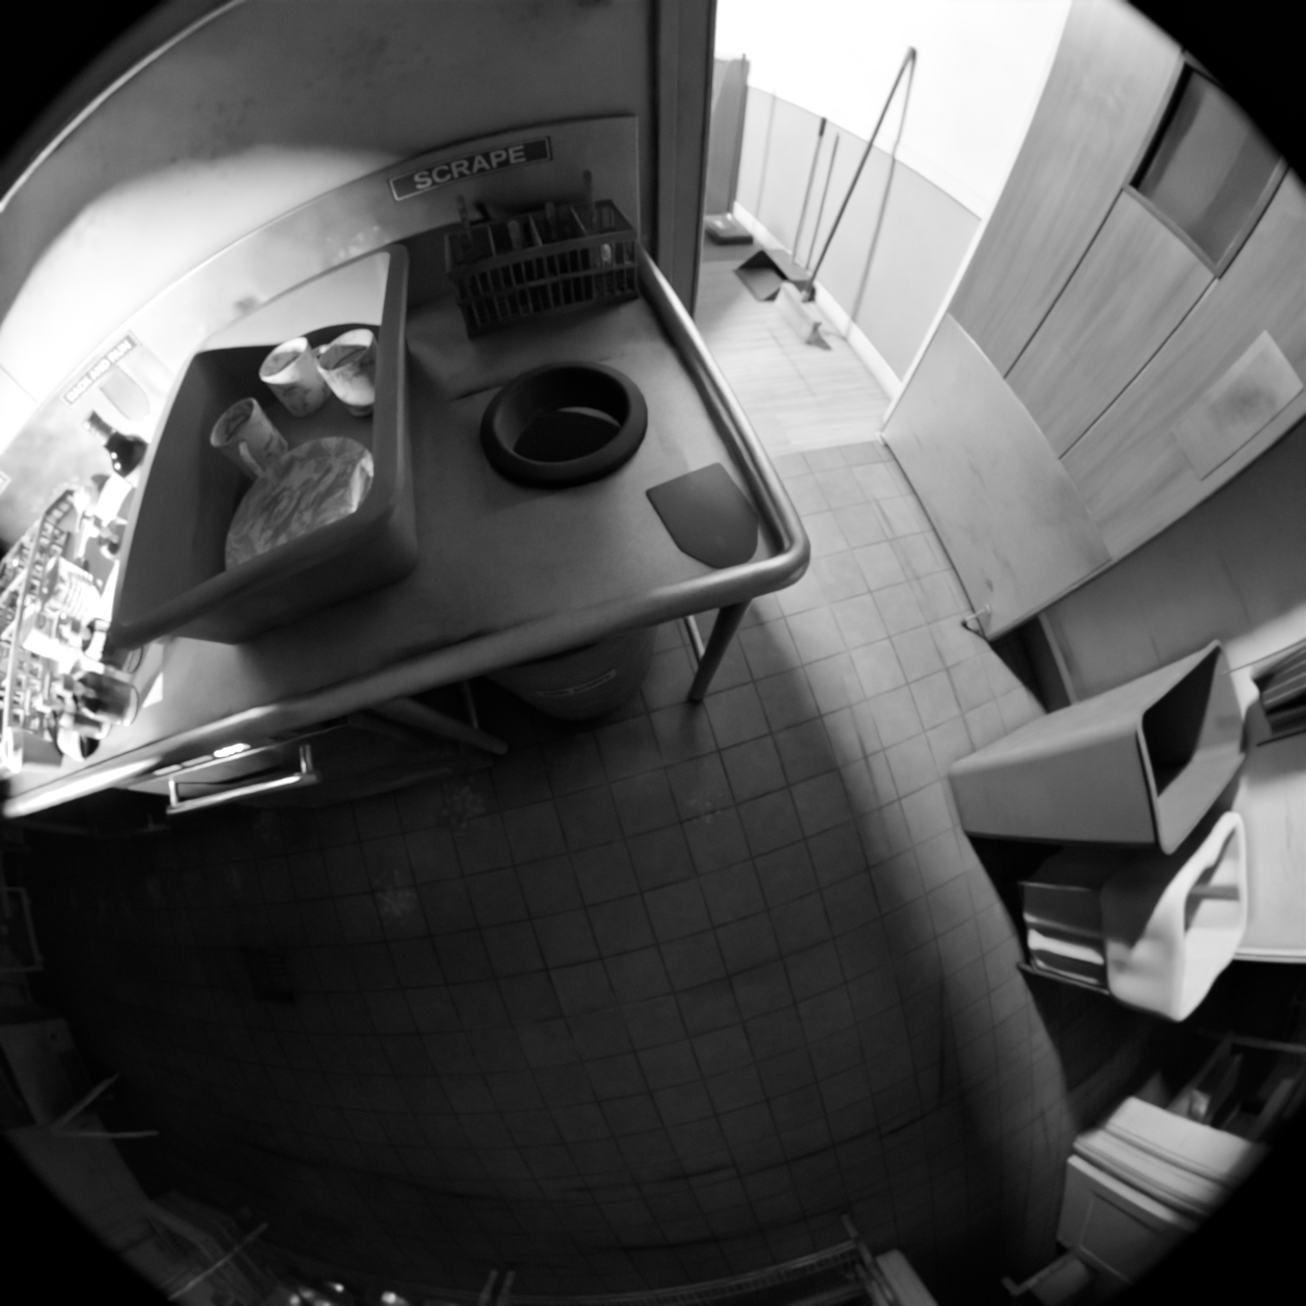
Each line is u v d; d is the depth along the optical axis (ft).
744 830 4.166
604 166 1.714
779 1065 3.466
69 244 0.614
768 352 5.836
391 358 1.315
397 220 1.658
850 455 5.316
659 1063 3.514
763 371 5.717
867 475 5.234
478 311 2.116
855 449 5.345
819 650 4.633
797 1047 3.519
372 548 1.348
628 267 1.913
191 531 1.500
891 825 4.131
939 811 4.147
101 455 1.813
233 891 3.886
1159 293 1.371
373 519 1.129
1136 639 3.007
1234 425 1.256
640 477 1.777
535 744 4.408
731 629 2.625
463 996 3.703
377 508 1.137
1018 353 2.910
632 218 2.065
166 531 1.354
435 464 1.820
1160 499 2.086
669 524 1.709
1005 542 3.925
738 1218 2.798
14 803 1.242
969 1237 2.152
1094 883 2.781
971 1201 2.468
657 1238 2.713
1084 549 2.975
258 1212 2.172
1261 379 0.903
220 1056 3.170
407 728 2.700
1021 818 3.139
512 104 1.294
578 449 3.048
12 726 1.210
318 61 0.683
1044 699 4.403
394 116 1.147
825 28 2.407
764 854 4.099
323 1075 3.289
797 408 5.525
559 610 1.628
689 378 1.931
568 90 1.287
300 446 1.720
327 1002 3.589
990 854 3.986
